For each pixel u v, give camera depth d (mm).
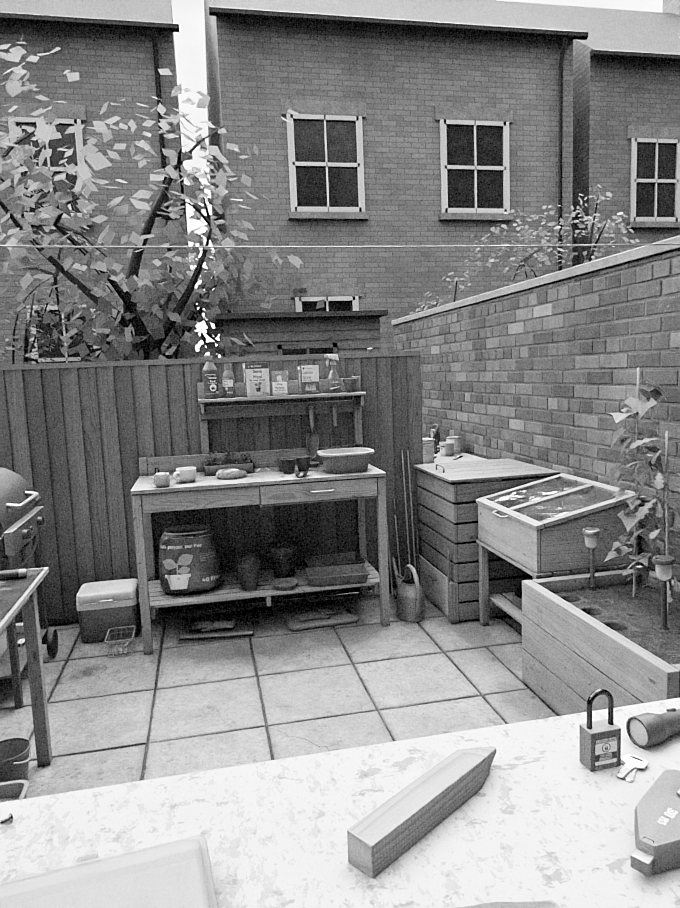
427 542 4044
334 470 3572
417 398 4132
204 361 3843
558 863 595
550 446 3820
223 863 611
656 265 2850
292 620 3722
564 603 2608
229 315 7841
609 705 733
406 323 6303
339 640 3508
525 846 618
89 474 3793
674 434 2810
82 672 3235
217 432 3906
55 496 3769
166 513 3903
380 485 3556
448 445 4841
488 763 720
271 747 2528
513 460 4176
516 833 635
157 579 3934
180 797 710
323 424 4033
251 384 3754
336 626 3687
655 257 2854
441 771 683
